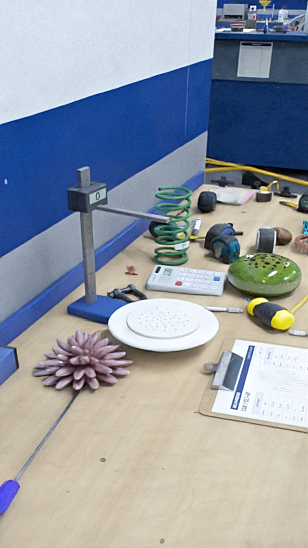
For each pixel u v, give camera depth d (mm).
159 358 993
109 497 727
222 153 4624
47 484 745
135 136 1337
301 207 1629
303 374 950
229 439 819
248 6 9900
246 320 1108
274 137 4418
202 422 850
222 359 970
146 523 693
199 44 1568
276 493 735
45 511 708
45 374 943
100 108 1154
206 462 780
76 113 1076
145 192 1475
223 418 856
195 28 1513
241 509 713
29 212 1012
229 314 1127
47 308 1124
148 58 1300
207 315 1030
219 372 937
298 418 855
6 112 889
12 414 863
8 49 859
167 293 1202
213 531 684
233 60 4195
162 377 946
